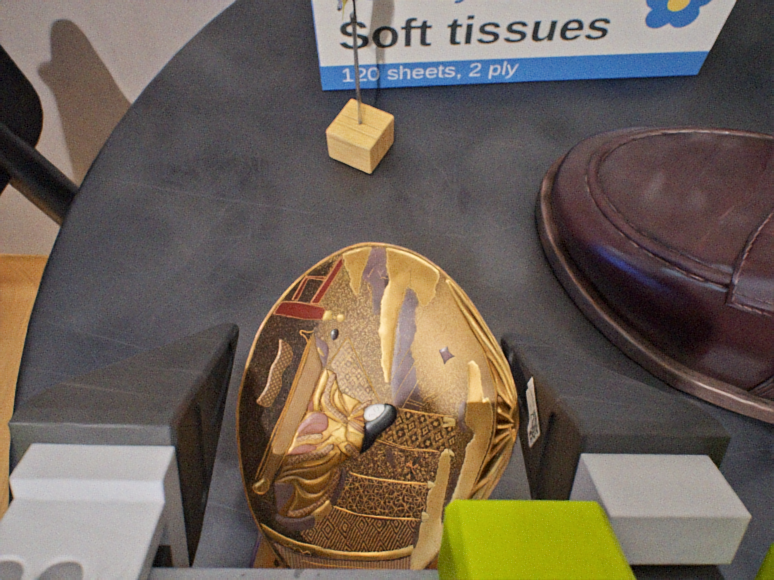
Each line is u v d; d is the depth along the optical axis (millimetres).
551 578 78
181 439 107
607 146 289
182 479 108
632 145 287
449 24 323
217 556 244
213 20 386
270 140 341
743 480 257
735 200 249
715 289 238
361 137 316
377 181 328
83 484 96
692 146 276
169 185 327
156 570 92
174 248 309
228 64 368
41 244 1014
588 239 270
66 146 801
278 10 390
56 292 298
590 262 273
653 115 349
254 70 366
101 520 94
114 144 340
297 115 349
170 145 340
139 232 314
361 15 316
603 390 125
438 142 340
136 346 285
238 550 245
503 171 331
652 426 110
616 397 122
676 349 264
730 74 364
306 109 352
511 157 335
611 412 114
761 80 362
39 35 650
